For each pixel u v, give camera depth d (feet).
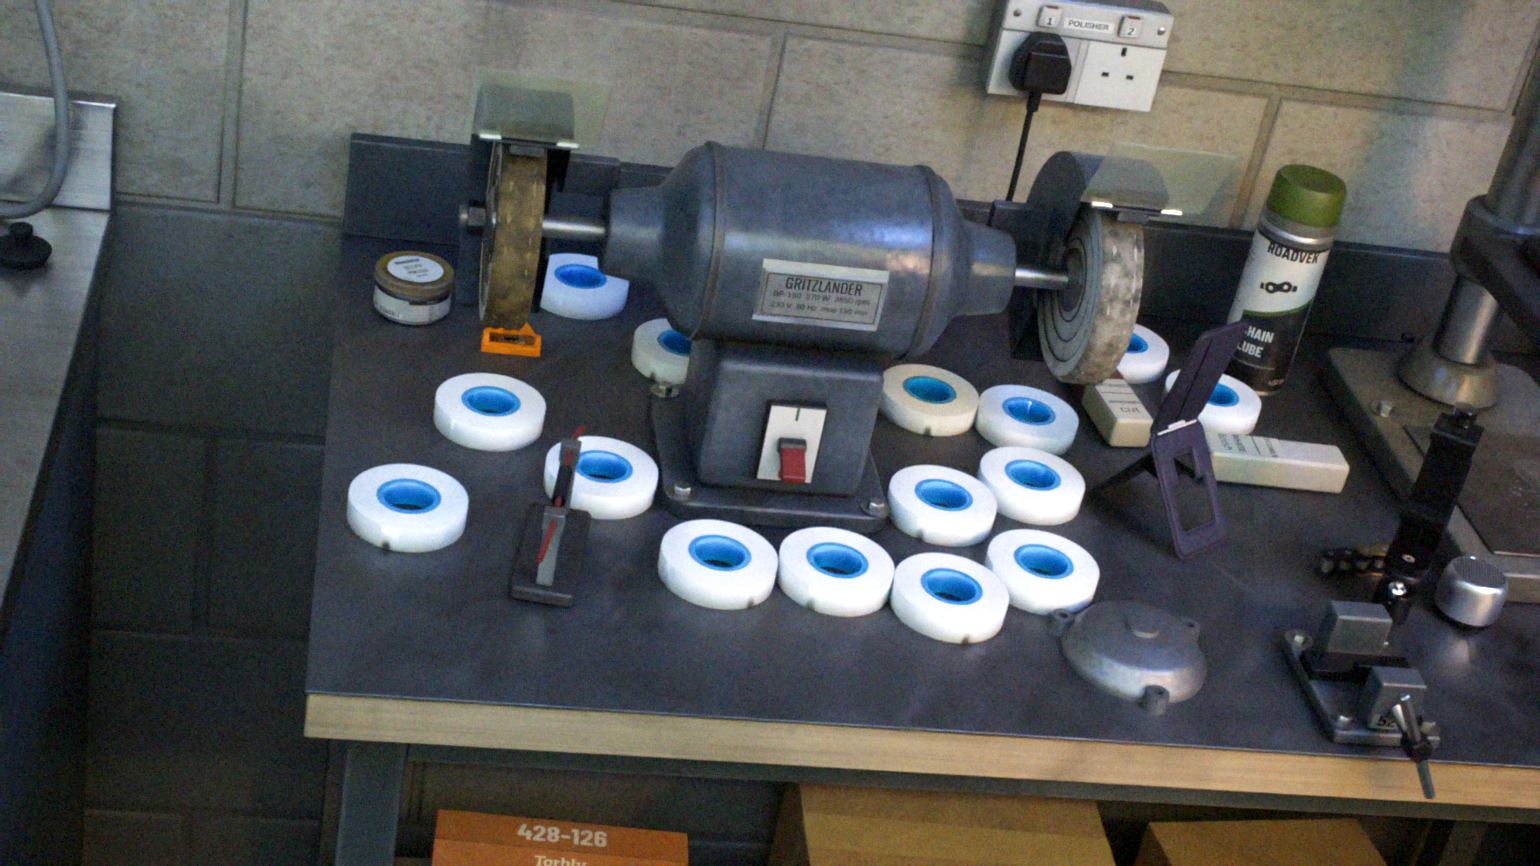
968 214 6.513
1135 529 5.677
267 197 6.286
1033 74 6.137
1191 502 5.845
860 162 5.277
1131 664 5.031
